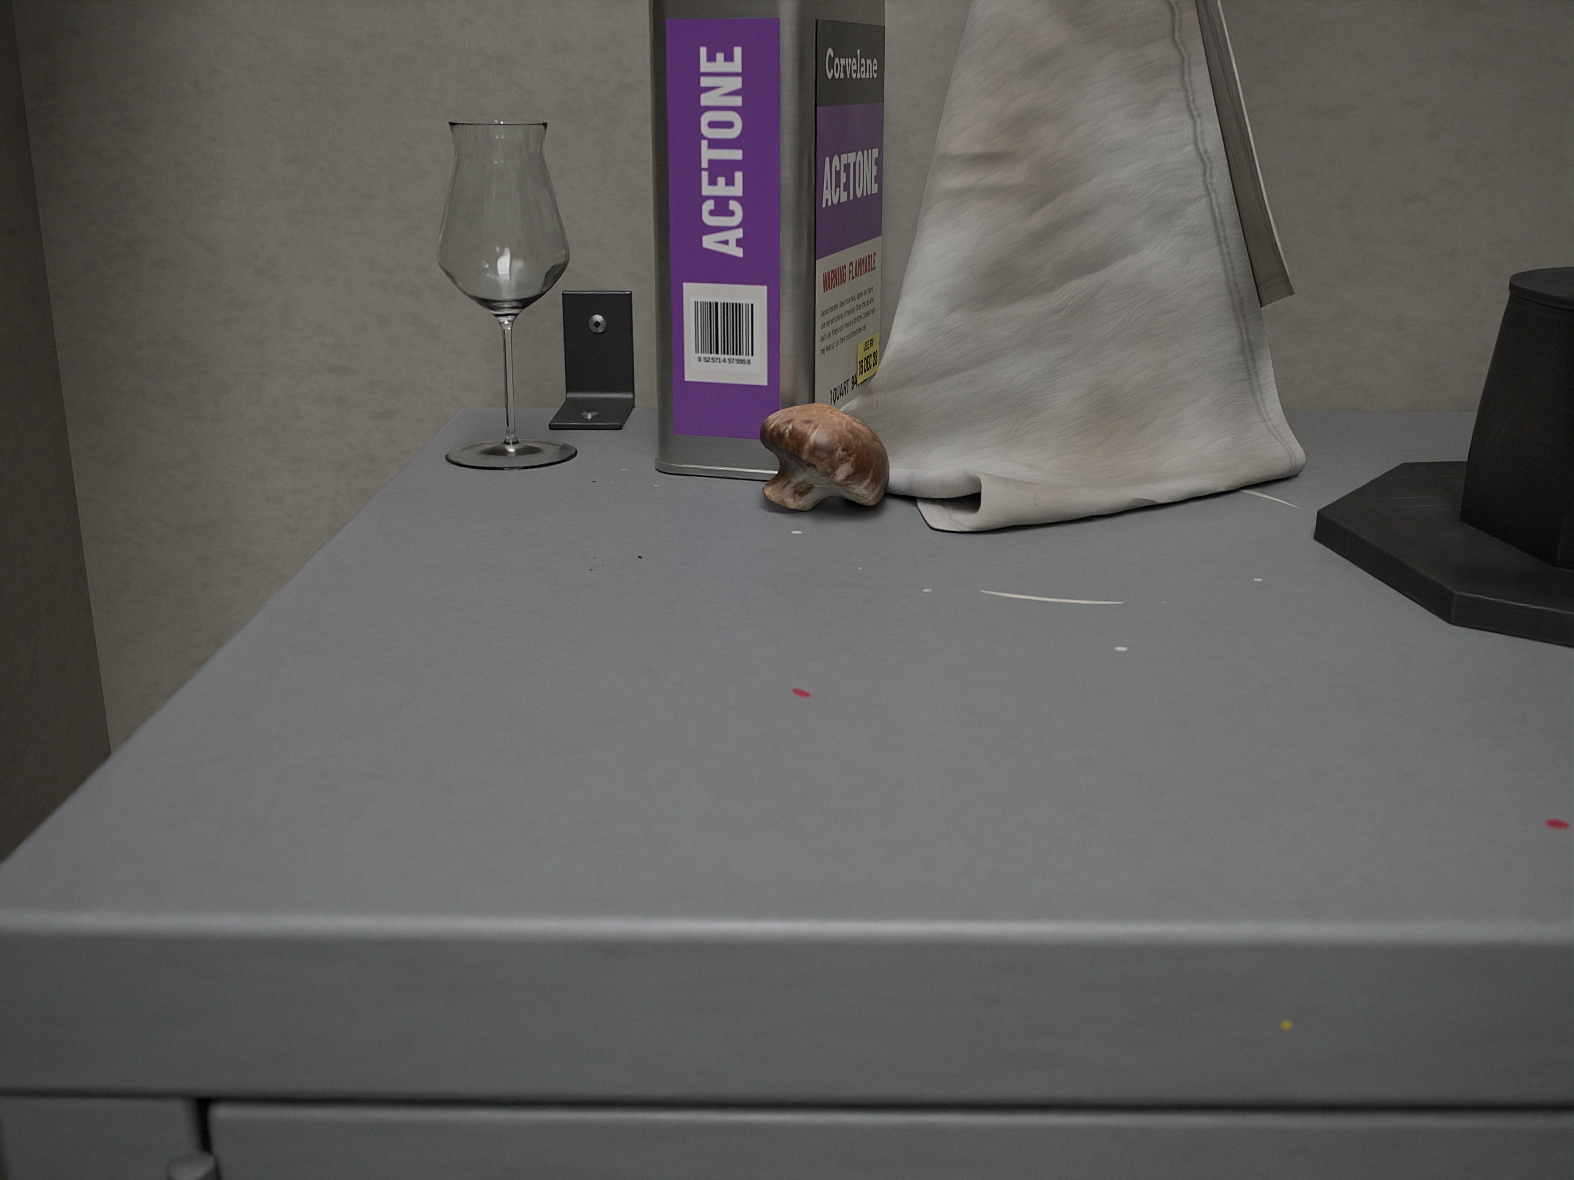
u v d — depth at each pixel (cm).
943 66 67.8
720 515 54.4
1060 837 31.6
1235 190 55.1
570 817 32.4
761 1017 28.9
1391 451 63.7
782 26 53.9
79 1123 30.0
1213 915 28.7
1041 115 53.8
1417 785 33.9
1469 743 36.0
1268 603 45.5
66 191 69.8
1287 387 71.8
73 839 31.4
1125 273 57.0
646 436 66.0
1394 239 69.8
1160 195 55.9
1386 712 37.8
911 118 68.5
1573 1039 28.9
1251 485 58.4
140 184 69.6
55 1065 29.4
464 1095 29.5
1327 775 34.4
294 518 74.1
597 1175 30.2
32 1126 30.1
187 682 39.6
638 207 69.7
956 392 57.2
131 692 76.9
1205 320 57.9
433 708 37.9
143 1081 29.5
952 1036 29.0
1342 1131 29.8
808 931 28.5
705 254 57.0
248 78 68.2
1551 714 37.6
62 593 72.6
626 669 40.4
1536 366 46.0
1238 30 67.2
